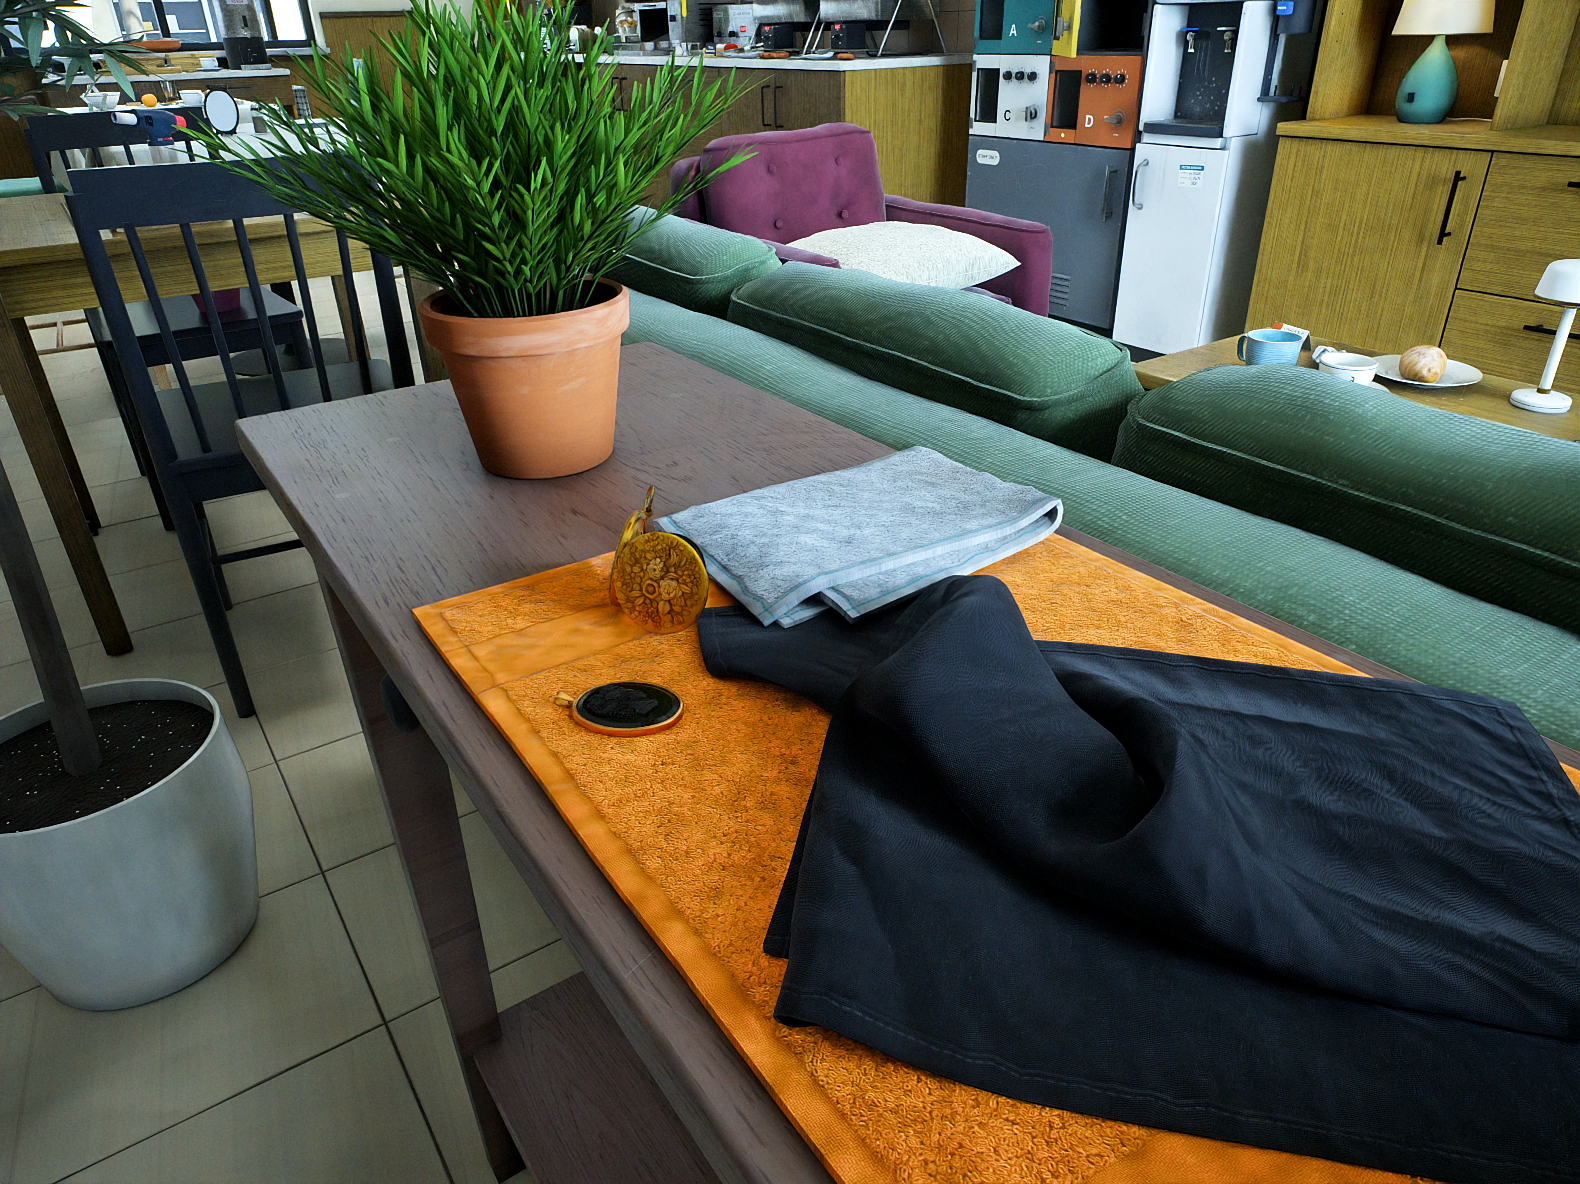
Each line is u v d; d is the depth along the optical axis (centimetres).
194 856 121.8
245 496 267.3
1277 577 53.6
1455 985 26.3
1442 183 255.4
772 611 44.1
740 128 440.7
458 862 87.5
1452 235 256.9
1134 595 46.1
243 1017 125.5
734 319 104.6
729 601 46.5
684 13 470.5
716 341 95.5
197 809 121.5
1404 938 27.8
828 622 44.2
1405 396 178.7
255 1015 125.7
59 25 86.5
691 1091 25.8
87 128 248.7
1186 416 65.8
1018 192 373.1
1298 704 38.4
